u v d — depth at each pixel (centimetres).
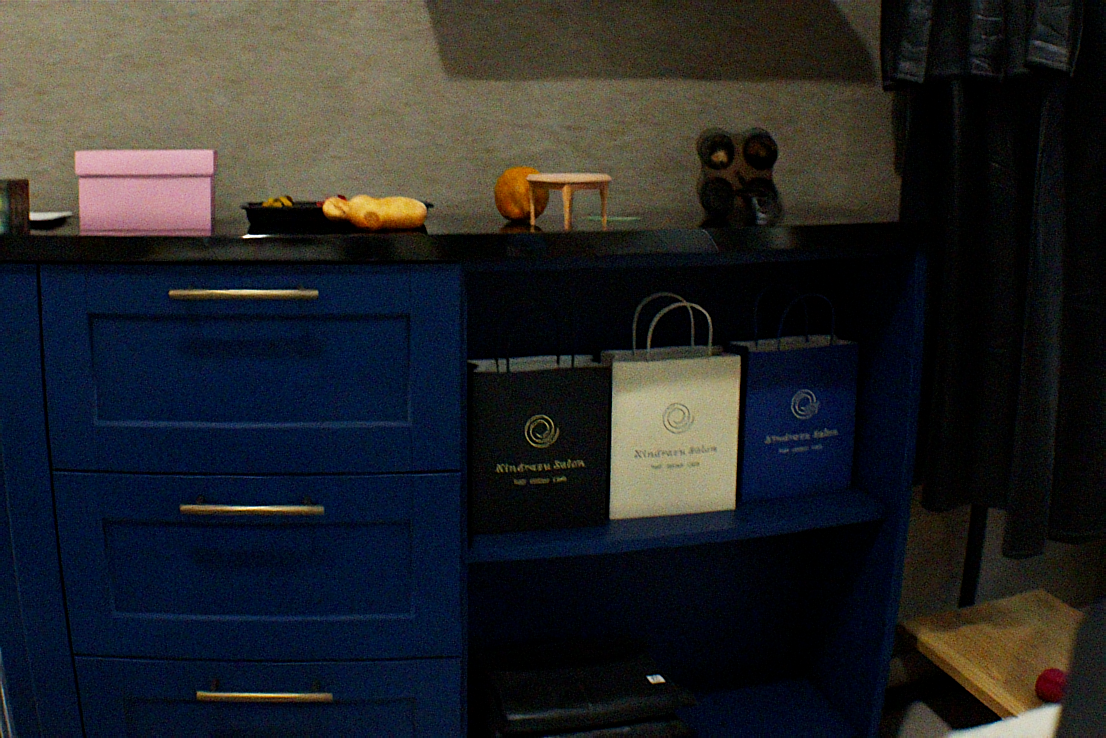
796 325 161.3
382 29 156.2
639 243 126.7
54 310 120.0
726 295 159.9
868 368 144.7
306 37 155.0
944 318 134.9
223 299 118.4
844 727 137.6
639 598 158.5
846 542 147.4
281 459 123.1
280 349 123.8
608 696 133.0
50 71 150.7
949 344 134.2
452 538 125.4
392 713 125.1
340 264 124.0
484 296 155.7
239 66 153.9
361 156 155.9
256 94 154.2
